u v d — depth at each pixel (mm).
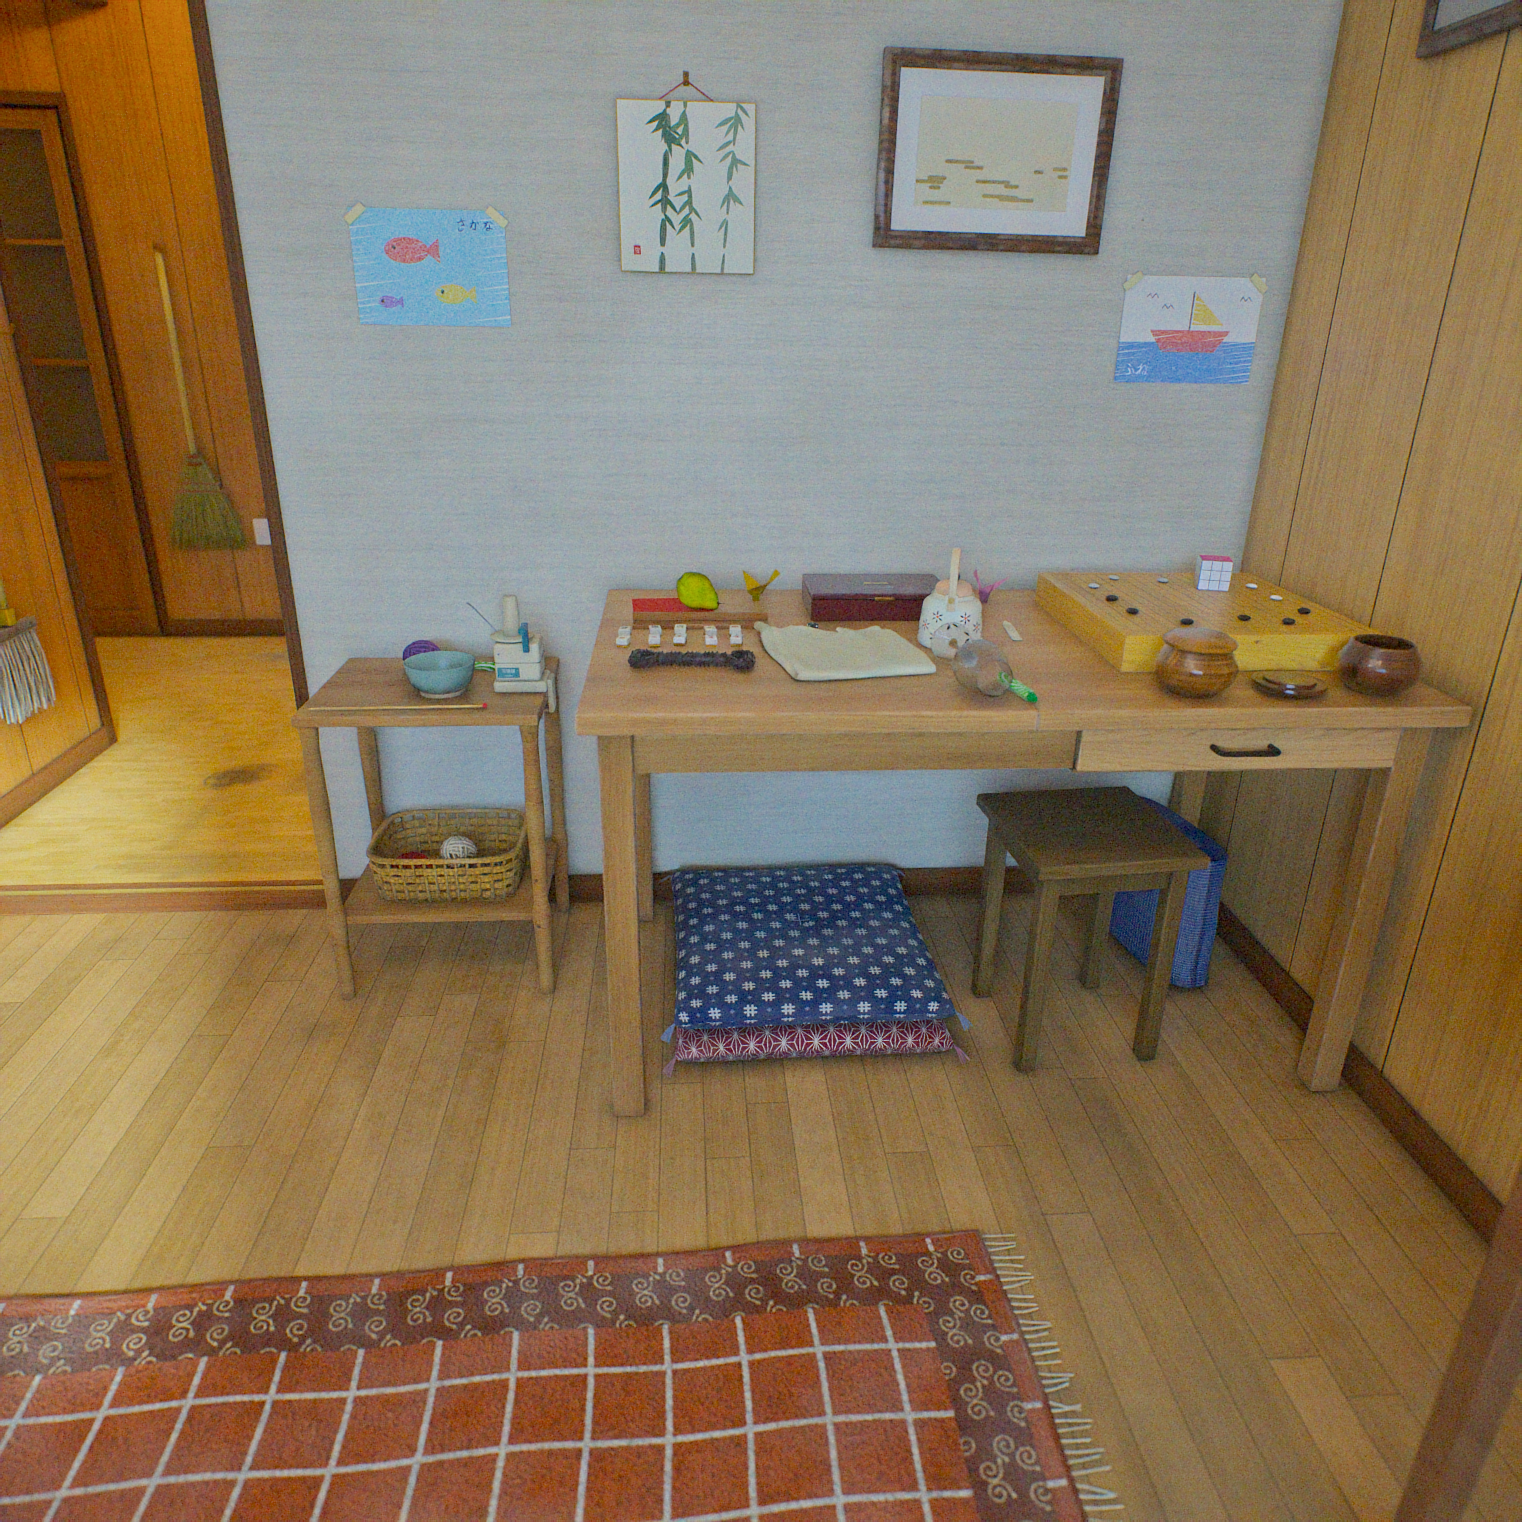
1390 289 1876
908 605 2072
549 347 2119
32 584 3051
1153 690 1716
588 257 2064
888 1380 1421
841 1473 1306
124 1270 1570
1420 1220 1702
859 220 2074
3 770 2912
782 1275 1574
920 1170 1783
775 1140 1842
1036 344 2184
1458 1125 1734
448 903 2196
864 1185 1750
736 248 2069
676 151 2000
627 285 2087
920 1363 1445
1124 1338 1494
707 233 2055
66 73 3829
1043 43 1986
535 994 2225
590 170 2009
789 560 2313
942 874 2617
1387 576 1893
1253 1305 1548
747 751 1662
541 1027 2122
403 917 2150
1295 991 2173
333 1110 1891
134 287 4098
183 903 2533
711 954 2101
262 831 2897
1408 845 1847
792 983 2019
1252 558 2342
